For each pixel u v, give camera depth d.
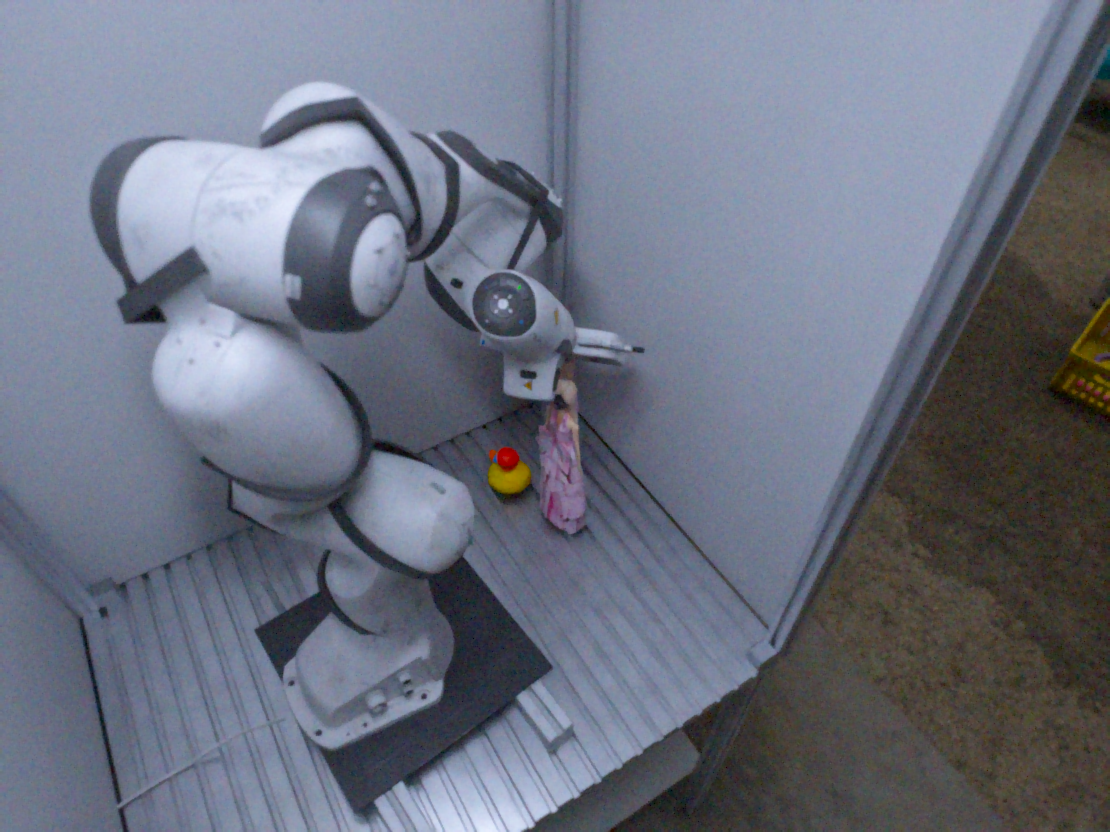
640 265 0.999
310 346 1.033
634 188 0.942
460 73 0.896
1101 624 1.924
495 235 0.829
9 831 0.644
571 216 1.098
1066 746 1.714
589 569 1.156
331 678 0.893
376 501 0.698
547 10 0.900
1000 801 1.634
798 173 0.702
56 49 0.673
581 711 1.006
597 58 0.902
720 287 0.870
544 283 1.200
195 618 1.084
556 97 0.959
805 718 1.752
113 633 1.068
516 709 0.994
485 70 0.911
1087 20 0.430
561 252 1.134
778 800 1.629
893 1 0.557
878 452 0.712
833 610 1.952
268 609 1.050
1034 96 0.477
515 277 0.788
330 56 0.804
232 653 1.048
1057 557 2.062
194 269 0.461
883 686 1.813
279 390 0.509
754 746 1.708
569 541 1.191
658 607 1.099
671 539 1.180
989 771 1.677
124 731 0.973
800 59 0.650
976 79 0.527
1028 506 2.182
